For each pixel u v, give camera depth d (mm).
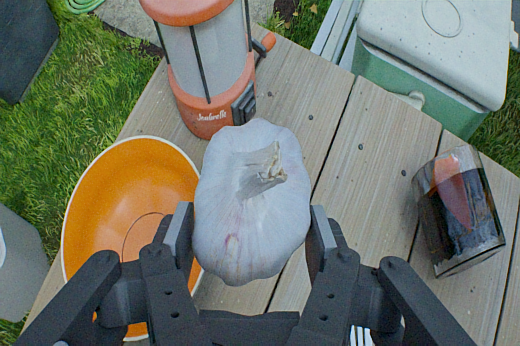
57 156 1314
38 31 1378
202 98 387
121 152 381
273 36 446
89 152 1332
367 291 125
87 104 1405
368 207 416
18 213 1258
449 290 381
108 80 1405
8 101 1363
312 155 439
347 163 434
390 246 400
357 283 126
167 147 375
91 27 1516
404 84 643
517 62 1420
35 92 1437
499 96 544
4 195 1265
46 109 1387
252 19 1503
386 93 465
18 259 980
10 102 1370
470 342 92
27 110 1389
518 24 1314
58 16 1584
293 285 390
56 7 1559
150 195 412
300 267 396
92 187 376
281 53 489
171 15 287
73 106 1406
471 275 385
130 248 401
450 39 578
